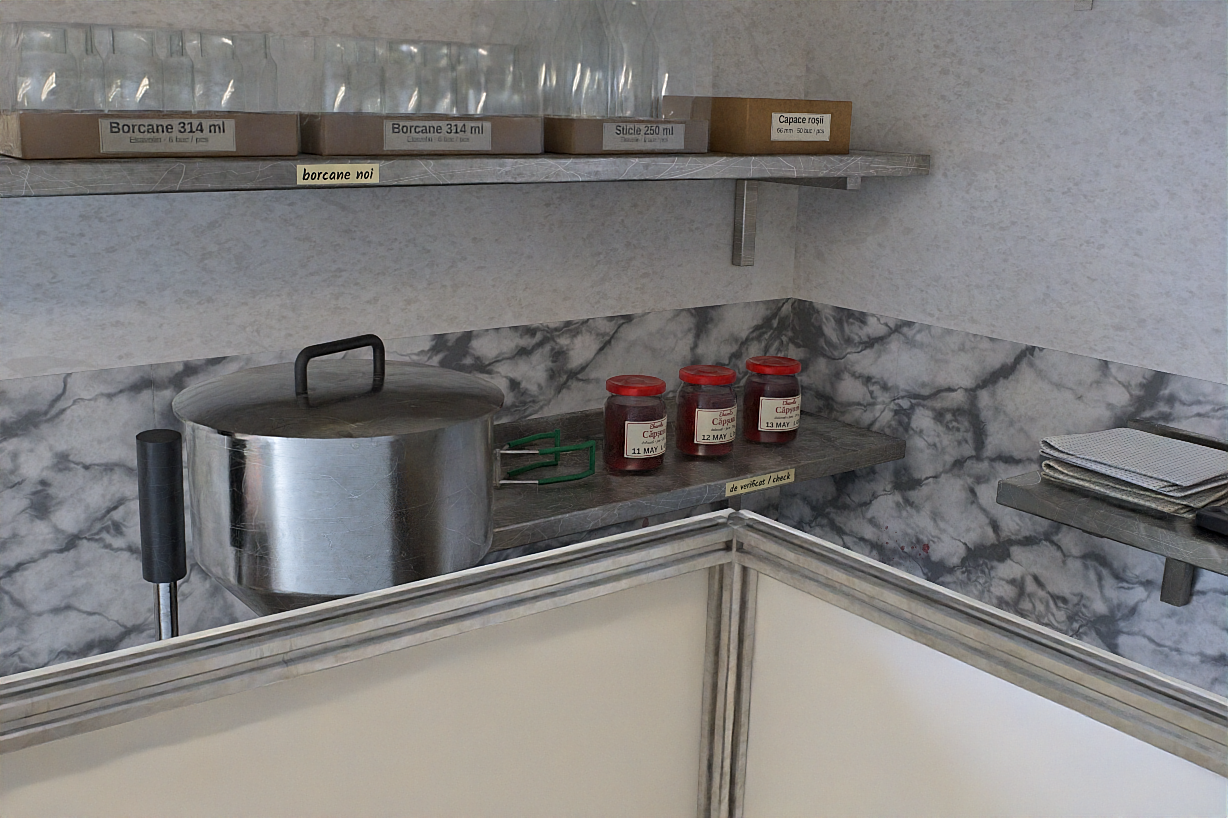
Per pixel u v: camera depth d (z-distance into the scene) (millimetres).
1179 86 1292
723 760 709
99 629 1264
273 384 1013
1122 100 1344
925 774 614
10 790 484
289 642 523
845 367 1712
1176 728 486
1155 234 1335
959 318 1553
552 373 1546
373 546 944
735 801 724
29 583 1211
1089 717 513
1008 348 1500
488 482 1034
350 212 1338
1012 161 1464
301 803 567
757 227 1709
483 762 627
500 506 1303
